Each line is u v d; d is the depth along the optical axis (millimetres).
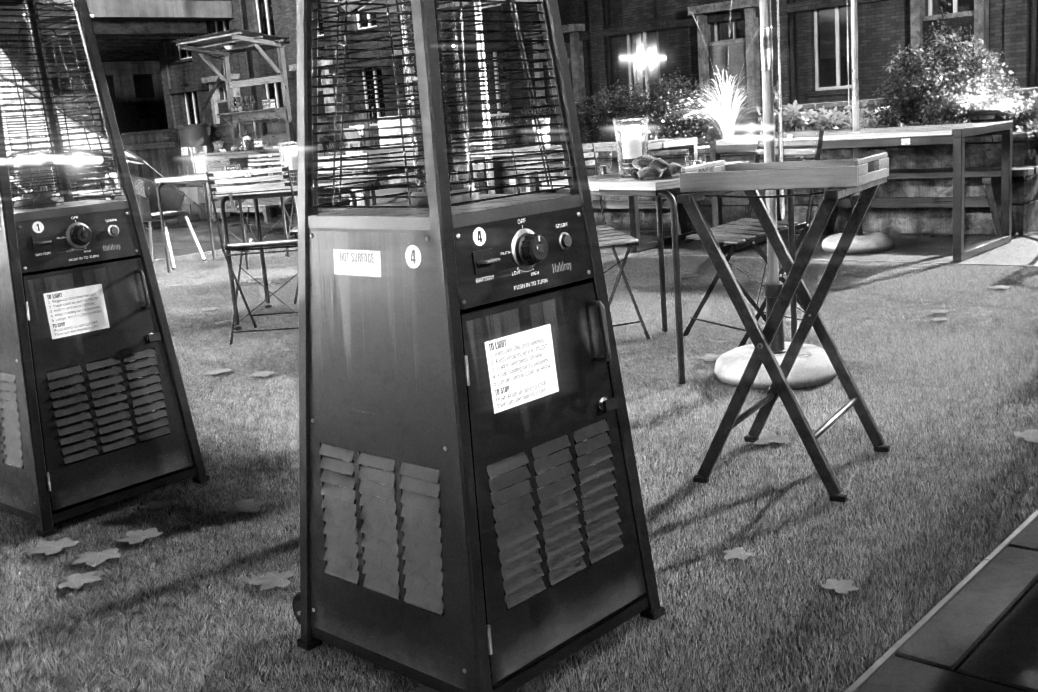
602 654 2101
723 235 4658
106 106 3112
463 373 1836
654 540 2655
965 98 7320
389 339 1929
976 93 7487
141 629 2368
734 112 8810
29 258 2951
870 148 7789
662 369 4345
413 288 1870
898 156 7667
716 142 7242
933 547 2472
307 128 2013
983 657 1979
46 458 2985
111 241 3128
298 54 1998
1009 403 3522
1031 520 2567
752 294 5875
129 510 3160
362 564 2061
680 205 8656
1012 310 4923
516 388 1935
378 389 1967
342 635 2132
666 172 4089
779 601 2259
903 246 7129
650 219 9158
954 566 2360
